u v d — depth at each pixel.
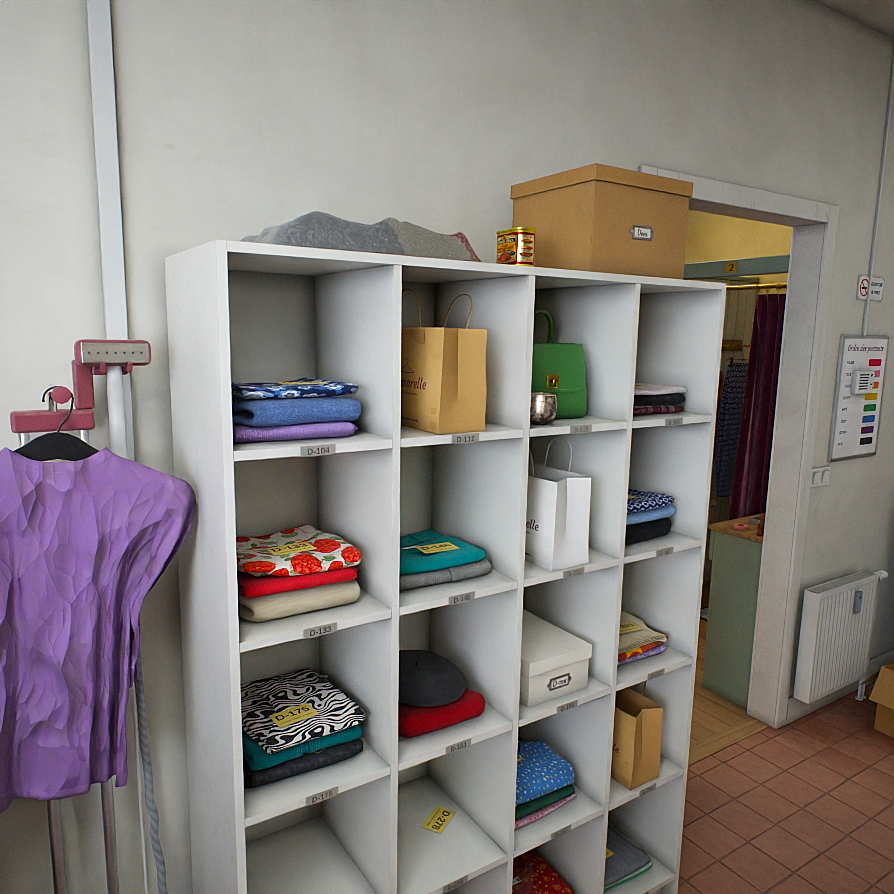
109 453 1.252
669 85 2.202
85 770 1.296
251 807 1.348
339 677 1.677
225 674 1.286
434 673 1.680
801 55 2.538
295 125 1.587
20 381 1.369
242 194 1.546
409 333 1.509
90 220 1.394
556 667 1.753
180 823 1.678
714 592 3.371
